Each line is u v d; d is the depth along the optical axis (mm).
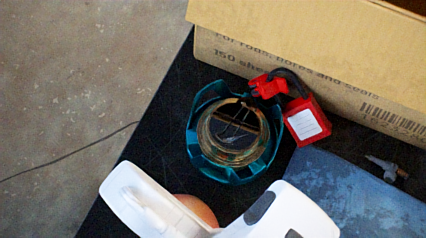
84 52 2042
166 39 2061
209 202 961
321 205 961
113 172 740
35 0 2079
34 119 1984
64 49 2042
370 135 995
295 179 971
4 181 1934
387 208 959
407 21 754
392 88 814
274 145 981
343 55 806
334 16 777
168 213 695
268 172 975
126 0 2089
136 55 2045
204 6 822
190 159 964
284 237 665
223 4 812
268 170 976
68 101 2001
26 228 1903
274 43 824
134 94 2014
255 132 930
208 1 816
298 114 953
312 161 980
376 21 765
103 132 1981
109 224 948
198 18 835
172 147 979
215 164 907
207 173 970
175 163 974
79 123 1985
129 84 2021
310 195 966
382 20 763
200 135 946
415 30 758
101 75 2025
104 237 944
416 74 792
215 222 897
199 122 951
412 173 982
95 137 1976
